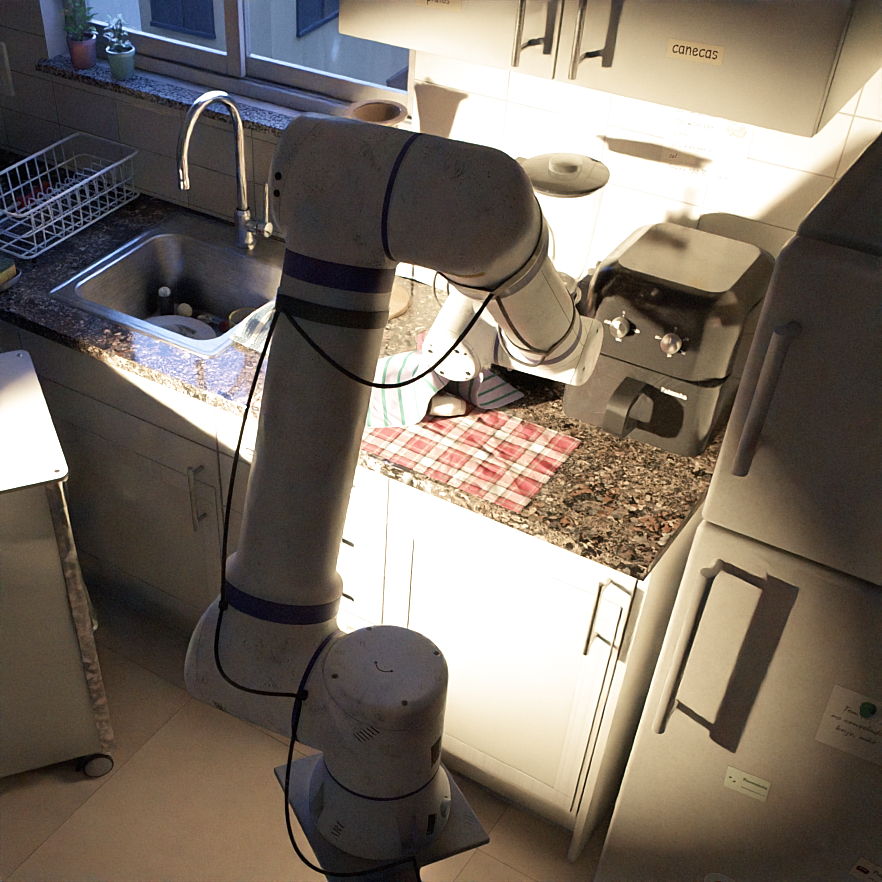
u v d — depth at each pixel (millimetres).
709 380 1955
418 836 1591
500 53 1796
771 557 1641
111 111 2773
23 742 2601
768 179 1985
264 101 2585
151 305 2792
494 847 2597
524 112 2170
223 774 2759
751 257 1954
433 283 2030
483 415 2196
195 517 2551
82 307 2501
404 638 1500
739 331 1904
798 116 1602
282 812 2679
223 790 2727
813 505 1552
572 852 2541
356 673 1461
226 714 2887
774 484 1567
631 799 2124
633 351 1983
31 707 2533
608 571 2001
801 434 1501
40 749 2634
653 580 1981
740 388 1516
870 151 1536
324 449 1398
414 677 1453
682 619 1801
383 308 1354
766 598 1686
